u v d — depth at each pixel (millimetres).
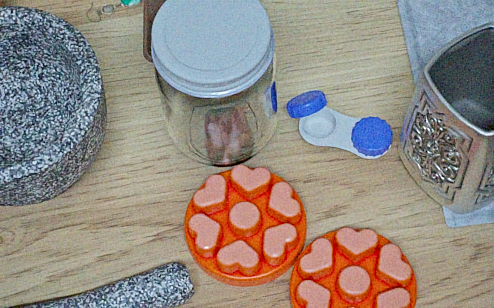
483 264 704
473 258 706
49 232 726
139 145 753
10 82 741
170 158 747
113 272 711
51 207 734
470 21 786
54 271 713
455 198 698
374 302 676
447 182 689
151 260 714
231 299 700
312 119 755
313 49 783
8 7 699
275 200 702
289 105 744
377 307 668
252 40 636
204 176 740
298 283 689
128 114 764
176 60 631
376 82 769
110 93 773
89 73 671
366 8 797
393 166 738
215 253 699
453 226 715
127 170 744
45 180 663
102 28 798
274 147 748
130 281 680
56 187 681
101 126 688
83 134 657
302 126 738
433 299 695
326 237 703
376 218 721
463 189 682
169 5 648
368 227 719
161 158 748
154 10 787
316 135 750
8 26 699
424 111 658
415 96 664
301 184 735
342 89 767
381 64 775
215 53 633
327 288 687
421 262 706
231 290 702
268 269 695
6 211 734
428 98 647
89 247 720
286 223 696
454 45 651
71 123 658
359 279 676
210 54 633
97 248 719
